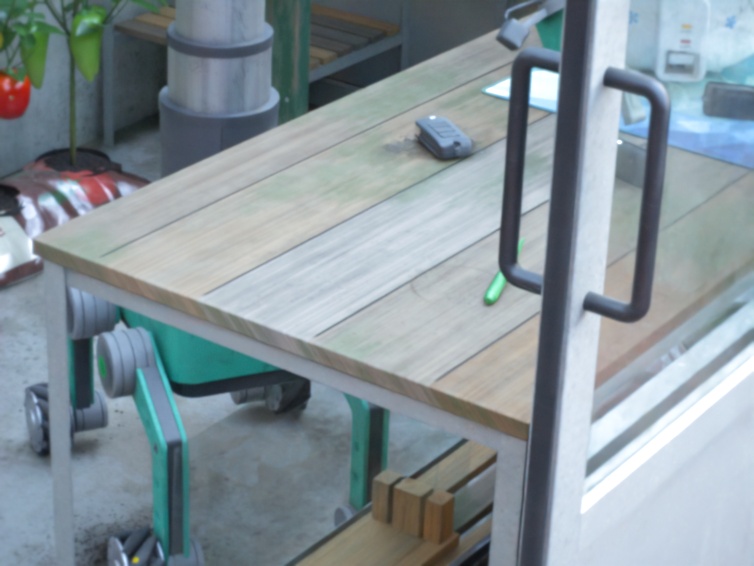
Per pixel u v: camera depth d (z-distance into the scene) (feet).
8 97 11.630
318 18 13.934
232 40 8.677
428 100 7.476
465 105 7.445
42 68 12.377
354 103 7.415
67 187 12.419
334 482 10.073
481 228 6.448
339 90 14.644
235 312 5.839
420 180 6.783
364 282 6.055
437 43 14.149
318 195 6.632
